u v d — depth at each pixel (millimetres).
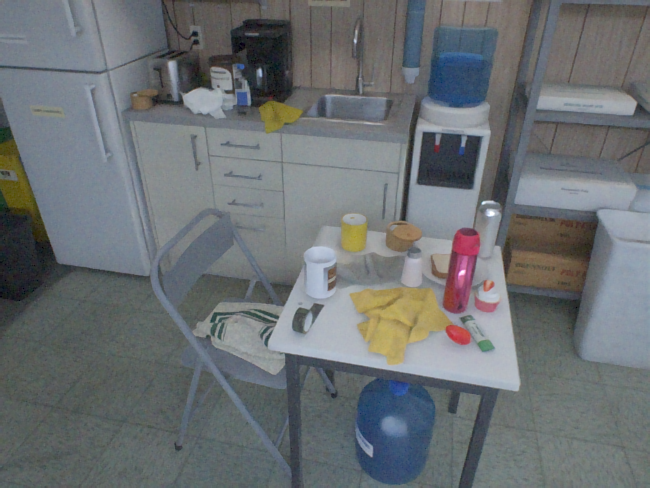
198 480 1659
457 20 2214
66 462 1713
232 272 2635
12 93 2170
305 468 1699
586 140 2361
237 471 1688
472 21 2203
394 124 2024
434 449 1765
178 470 1690
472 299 1316
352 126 1999
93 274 2666
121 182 2294
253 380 1465
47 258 2795
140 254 2506
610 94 1989
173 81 2192
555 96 1959
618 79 2196
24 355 2148
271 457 1734
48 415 1880
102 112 2120
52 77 2084
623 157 2349
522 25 2168
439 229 2314
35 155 2322
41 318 2356
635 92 2112
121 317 2366
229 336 1566
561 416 1891
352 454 1746
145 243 2519
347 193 2162
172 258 2678
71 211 2456
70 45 1989
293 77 2513
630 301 1917
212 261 1598
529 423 1863
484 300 1249
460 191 2192
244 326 1599
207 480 1659
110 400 1943
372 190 2128
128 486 1639
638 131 2289
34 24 1976
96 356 2146
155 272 1326
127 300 2477
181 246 2533
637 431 1836
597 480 1668
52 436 1801
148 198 2418
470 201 2206
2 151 2781
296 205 2252
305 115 2111
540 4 2098
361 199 2163
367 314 1196
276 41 2194
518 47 2217
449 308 1262
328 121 2051
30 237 2439
